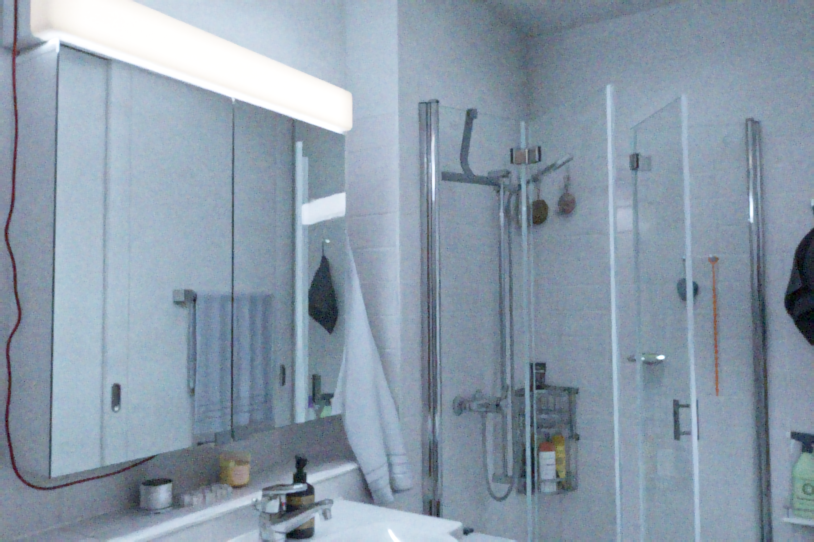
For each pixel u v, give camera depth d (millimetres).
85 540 1217
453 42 2292
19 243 1214
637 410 2339
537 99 2802
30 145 1206
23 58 1232
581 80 2702
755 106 2354
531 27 2719
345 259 1862
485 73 2492
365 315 1844
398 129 1984
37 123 1196
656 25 2549
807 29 2276
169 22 1348
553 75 2768
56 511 1291
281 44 1862
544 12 2580
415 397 2011
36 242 1183
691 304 1953
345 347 1812
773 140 2317
